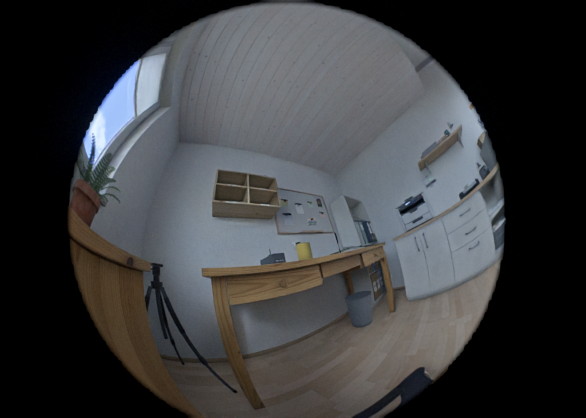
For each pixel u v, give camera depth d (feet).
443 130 1.802
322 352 2.050
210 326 2.149
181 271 2.417
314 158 6.514
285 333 2.859
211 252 3.021
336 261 2.312
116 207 0.989
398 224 4.628
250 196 3.842
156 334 1.222
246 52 1.505
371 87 2.695
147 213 2.342
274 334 2.729
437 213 2.933
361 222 5.389
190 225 3.002
